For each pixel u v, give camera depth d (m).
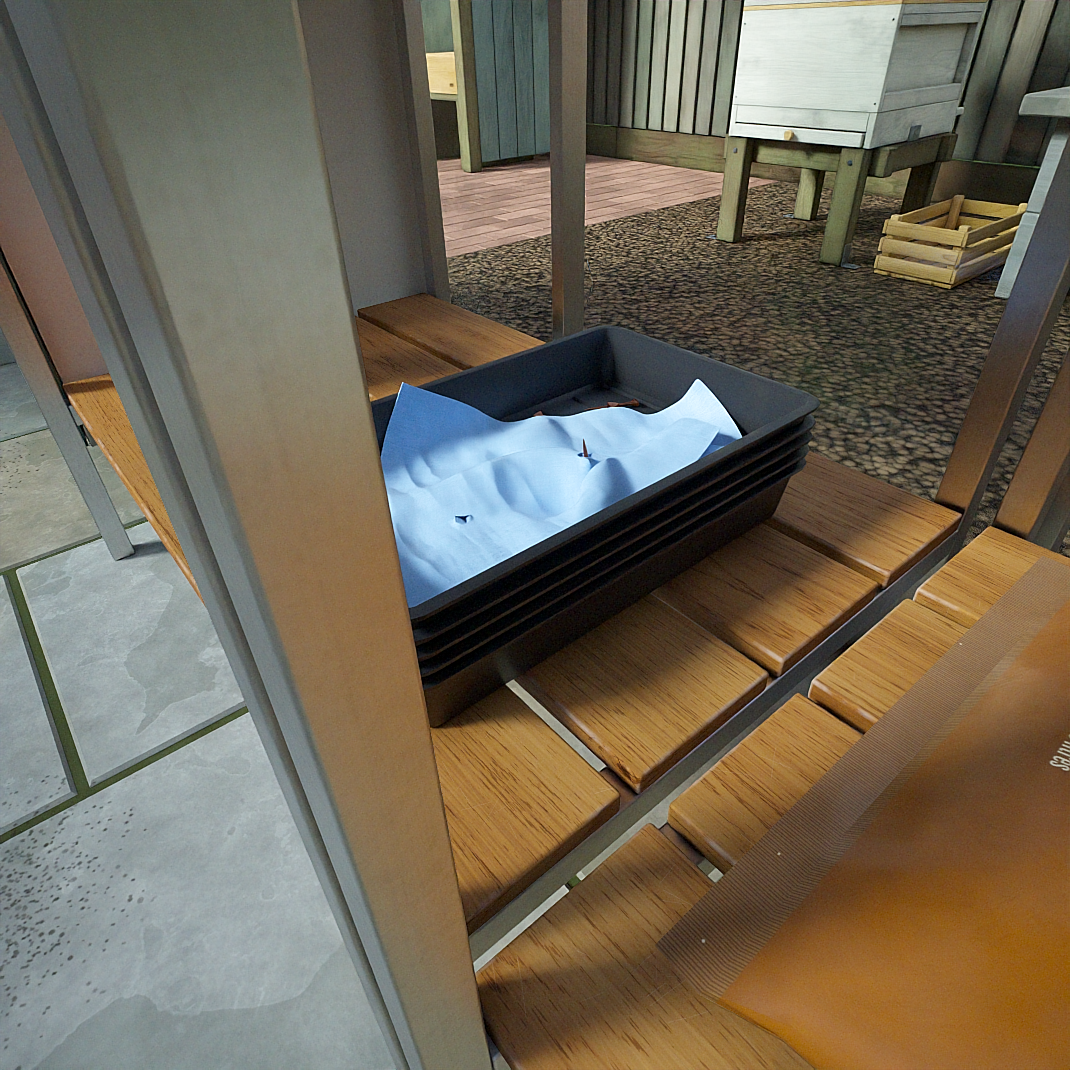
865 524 0.577
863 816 0.334
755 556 0.547
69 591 0.922
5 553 0.997
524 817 0.372
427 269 1.099
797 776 0.387
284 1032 0.508
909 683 0.439
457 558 0.451
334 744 0.148
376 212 1.034
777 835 0.328
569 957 0.315
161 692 0.775
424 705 0.162
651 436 0.591
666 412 0.624
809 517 0.588
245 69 0.085
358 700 0.147
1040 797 0.305
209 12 0.080
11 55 0.106
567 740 0.709
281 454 0.110
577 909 0.332
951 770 0.334
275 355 0.103
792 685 0.492
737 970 0.280
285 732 0.166
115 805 0.662
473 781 0.391
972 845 0.291
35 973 0.545
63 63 0.076
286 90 0.089
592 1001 0.301
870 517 0.585
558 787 0.386
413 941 0.207
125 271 0.096
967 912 0.270
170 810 0.657
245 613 0.138
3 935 0.569
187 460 0.119
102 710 0.757
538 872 0.357
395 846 0.179
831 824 0.332
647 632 0.482
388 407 0.551
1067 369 0.493
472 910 0.334
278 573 0.120
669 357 0.624
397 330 0.988
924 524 0.575
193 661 0.812
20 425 1.329
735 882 0.311
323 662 0.136
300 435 0.111
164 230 0.087
